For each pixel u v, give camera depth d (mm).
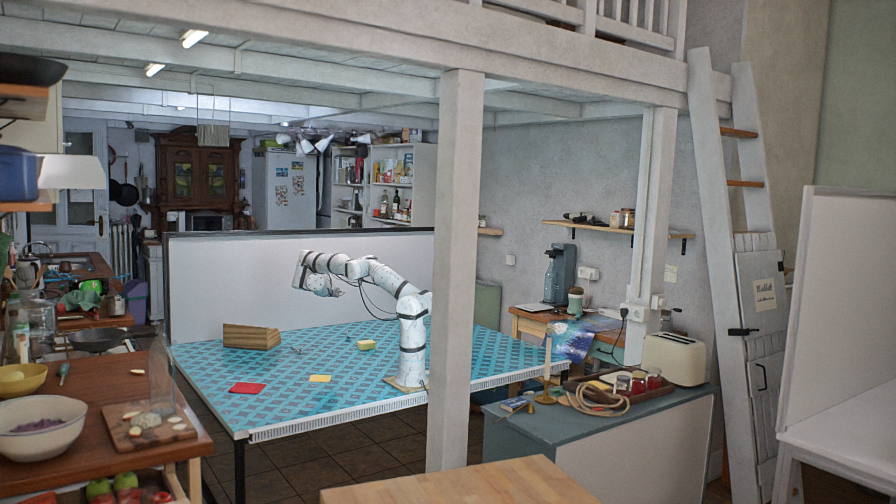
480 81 2107
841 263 2170
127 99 3806
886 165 3423
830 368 2235
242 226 6801
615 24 2512
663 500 2434
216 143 3350
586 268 3936
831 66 3645
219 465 3370
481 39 2060
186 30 2140
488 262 4847
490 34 2080
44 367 2043
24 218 4955
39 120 2135
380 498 1424
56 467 1497
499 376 2973
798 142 3576
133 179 6466
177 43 2373
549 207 4254
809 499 3222
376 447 3698
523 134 4446
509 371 3048
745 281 2669
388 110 3969
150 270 6178
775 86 3324
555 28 2260
